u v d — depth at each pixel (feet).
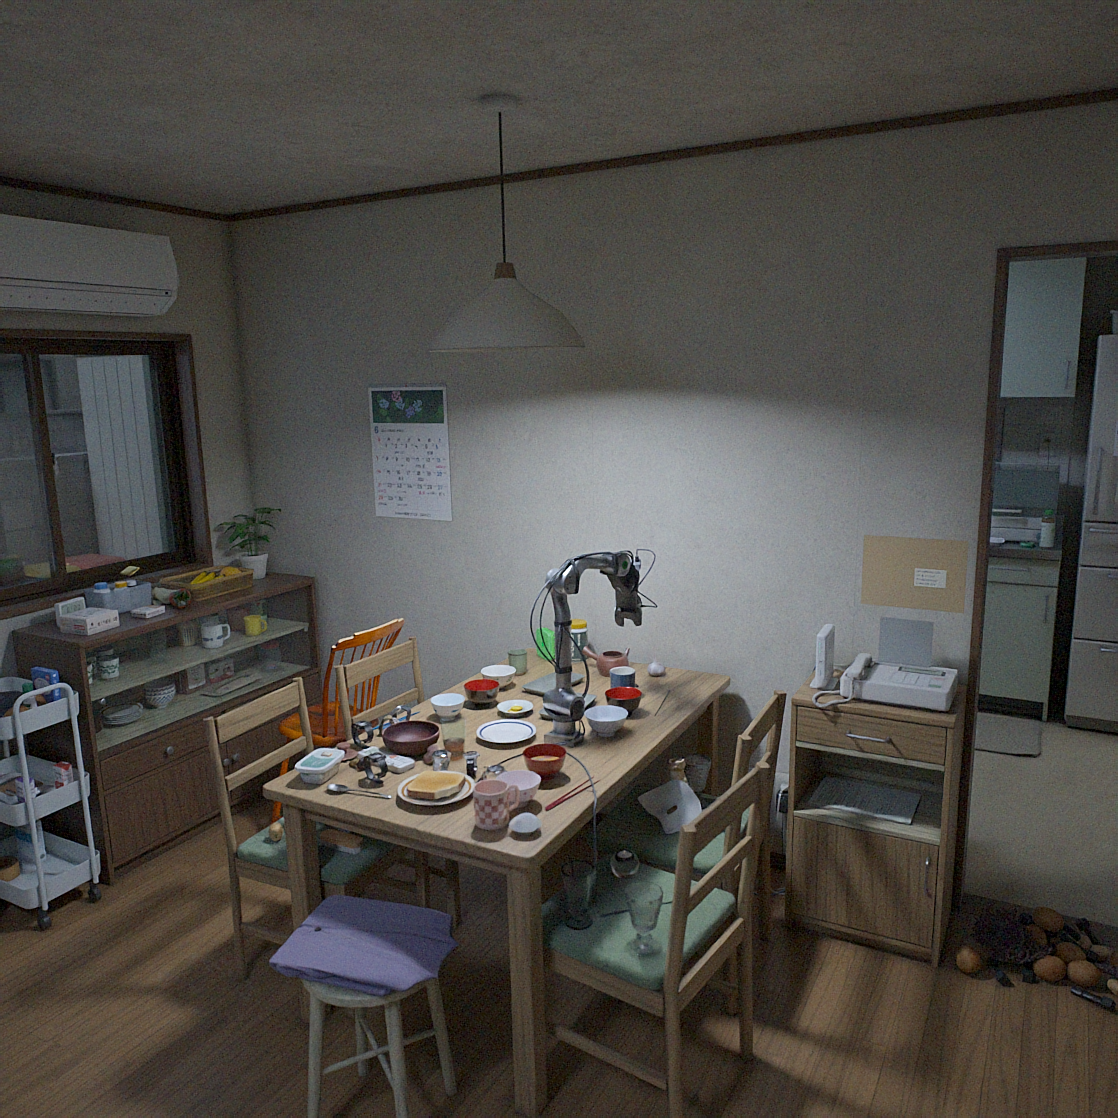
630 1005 8.375
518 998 6.951
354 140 8.941
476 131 8.717
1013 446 16.016
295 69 6.844
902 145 8.623
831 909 9.191
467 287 11.171
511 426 11.235
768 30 6.269
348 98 7.590
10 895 9.692
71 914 9.999
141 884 10.574
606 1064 7.663
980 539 8.904
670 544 10.513
